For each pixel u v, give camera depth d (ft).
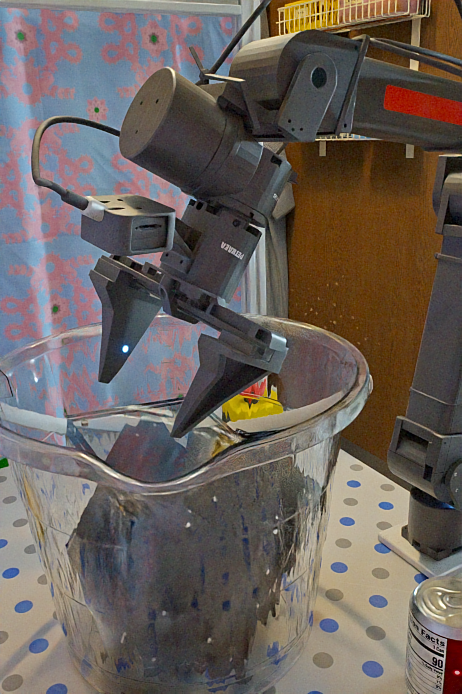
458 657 1.560
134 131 1.354
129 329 1.662
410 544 2.282
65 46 2.698
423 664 1.623
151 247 1.307
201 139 1.315
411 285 5.531
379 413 6.173
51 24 2.654
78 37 2.724
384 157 5.452
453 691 1.596
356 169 5.721
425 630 1.590
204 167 1.352
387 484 2.723
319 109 1.421
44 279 2.919
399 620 1.986
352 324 6.190
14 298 2.863
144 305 1.680
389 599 2.074
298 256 6.576
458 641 1.546
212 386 1.398
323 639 1.926
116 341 1.640
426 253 5.336
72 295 3.024
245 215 1.456
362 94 1.515
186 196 3.165
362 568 2.222
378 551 2.306
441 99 1.655
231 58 3.052
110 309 1.618
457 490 2.047
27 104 2.706
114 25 2.770
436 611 1.611
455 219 2.004
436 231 2.014
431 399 2.049
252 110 1.362
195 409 1.462
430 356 2.056
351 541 2.366
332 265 6.223
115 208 1.272
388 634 1.935
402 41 5.065
